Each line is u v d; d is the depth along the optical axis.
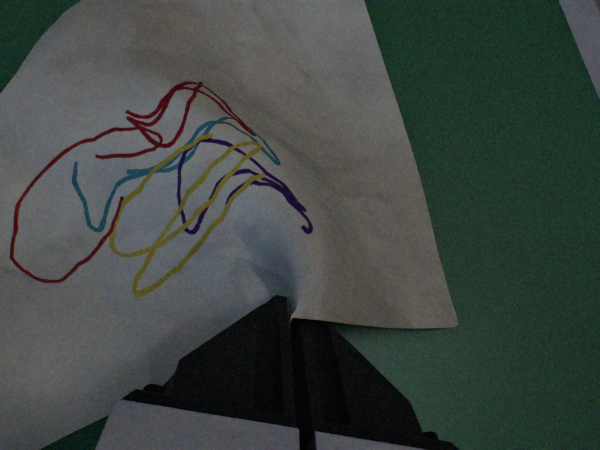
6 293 0.181
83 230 0.187
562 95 0.276
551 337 0.229
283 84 0.245
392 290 0.195
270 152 0.185
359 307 0.168
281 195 0.171
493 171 0.253
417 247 0.224
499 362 0.221
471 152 0.254
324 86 0.251
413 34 0.273
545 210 0.250
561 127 0.269
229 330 0.134
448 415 0.210
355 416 0.115
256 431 0.100
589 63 0.291
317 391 0.120
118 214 0.187
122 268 0.188
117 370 0.188
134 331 0.189
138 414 0.095
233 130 0.186
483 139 0.258
